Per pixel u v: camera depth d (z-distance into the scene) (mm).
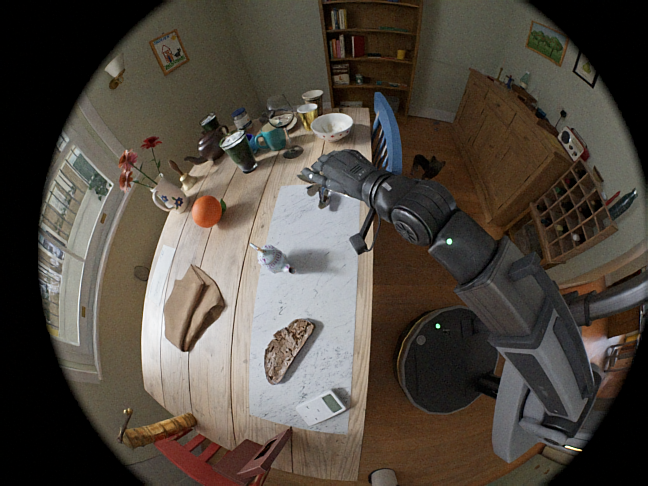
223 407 301
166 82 457
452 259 187
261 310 397
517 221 1028
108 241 394
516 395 210
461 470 519
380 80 1452
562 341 99
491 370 672
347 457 254
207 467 150
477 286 169
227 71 978
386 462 677
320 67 1349
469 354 728
